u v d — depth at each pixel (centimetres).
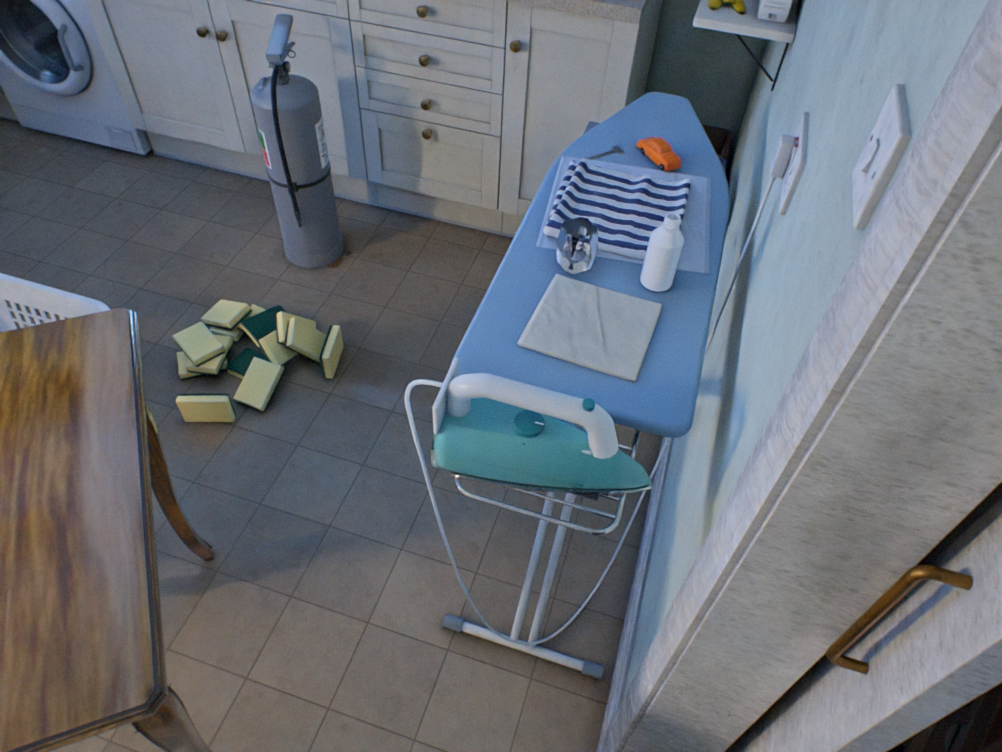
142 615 90.1
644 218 129.1
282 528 182.9
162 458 143.1
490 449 91.4
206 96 256.9
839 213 69.5
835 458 56.9
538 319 111.4
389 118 238.9
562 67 209.2
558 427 92.4
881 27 72.9
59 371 115.9
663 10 243.6
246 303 237.2
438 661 162.5
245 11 227.0
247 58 240.2
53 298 200.6
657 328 111.8
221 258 251.8
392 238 263.5
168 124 270.9
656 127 153.0
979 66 37.9
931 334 46.2
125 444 107.1
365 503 188.9
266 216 268.9
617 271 120.6
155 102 266.2
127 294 237.6
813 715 84.7
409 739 151.4
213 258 251.6
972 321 44.6
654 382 104.3
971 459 52.6
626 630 157.7
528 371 104.6
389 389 215.3
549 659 162.1
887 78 64.9
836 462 57.2
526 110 222.4
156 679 85.3
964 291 43.3
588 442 91.1
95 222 262.0
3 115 304.7
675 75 257.8
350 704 155.5
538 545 160.9
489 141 233.4
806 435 56.8
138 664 86.1
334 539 181.5
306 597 171.1
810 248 78.8
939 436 52.0
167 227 261.9
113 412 111.0
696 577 83.5
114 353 119.1
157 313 232.3
